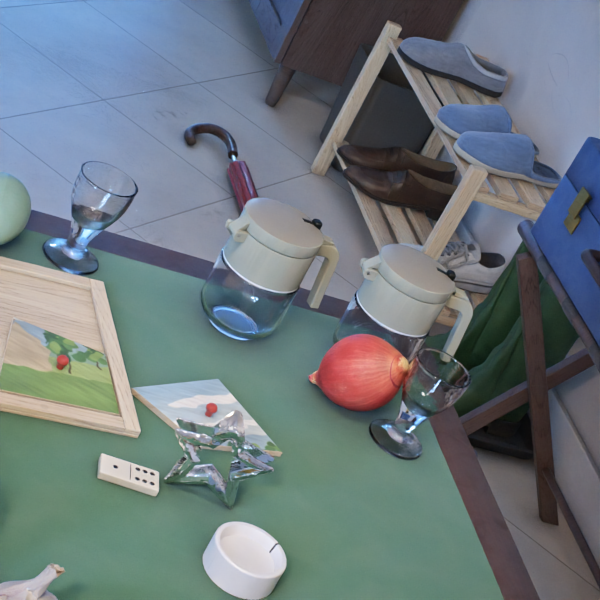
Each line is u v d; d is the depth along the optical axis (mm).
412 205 3535
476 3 3873
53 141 3261
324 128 3922
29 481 1119
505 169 3115
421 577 1239
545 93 3451
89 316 1333
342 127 3682
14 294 1309
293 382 1401
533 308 2571
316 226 1396
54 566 942
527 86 3533
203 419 1276
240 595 1115
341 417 1388
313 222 1398
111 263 1431
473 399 2986
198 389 1311
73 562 1068
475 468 1419
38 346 1251
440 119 3187
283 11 3920
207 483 1182
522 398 2712
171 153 3473
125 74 3726
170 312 1406
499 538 1339
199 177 3435
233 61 4122
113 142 3387
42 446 1160
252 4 4128
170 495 1180
